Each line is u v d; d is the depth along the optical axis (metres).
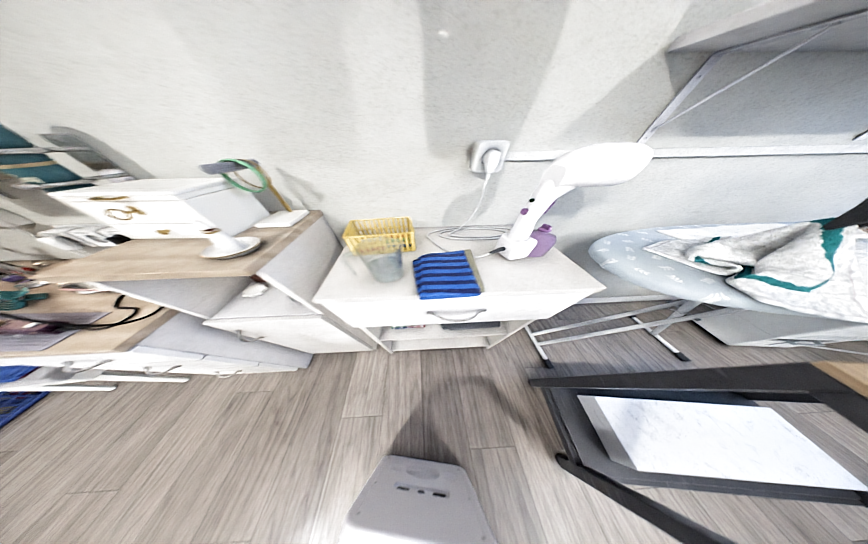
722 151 0.425
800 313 0.264
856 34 0.249
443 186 0.477
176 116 0.334
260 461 0.662
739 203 0.574
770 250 0.314
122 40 0.261
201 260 0.304
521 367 0.917
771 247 0.313
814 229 0.268
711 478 0.534
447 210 0.544
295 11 0.248
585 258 0.800
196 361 0.511
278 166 0.416
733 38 0.253
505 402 0.797
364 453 0.675
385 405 0.795
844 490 0.513
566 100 0.341
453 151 0.406
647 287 0.321
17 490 0.615
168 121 0.340
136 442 0.709
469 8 0.252
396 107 0.338
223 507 0.580
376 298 0.335
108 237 0.502
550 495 0.589
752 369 0.264
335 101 0.327
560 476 0.622
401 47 0.278
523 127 0.374
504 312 0.443
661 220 0.622
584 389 0.726
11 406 0.774
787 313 0.269
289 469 0.645
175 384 0.877
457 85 0.317
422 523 0.354
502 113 0.353
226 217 0.366
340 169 0.428
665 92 0.338
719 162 0.457
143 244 0.355
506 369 0.910
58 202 0.465
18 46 0.261
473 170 0.412
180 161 0.398
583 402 0.677
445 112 0.347
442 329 0.748
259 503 0.585
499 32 0.271
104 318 0.418
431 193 0.493
